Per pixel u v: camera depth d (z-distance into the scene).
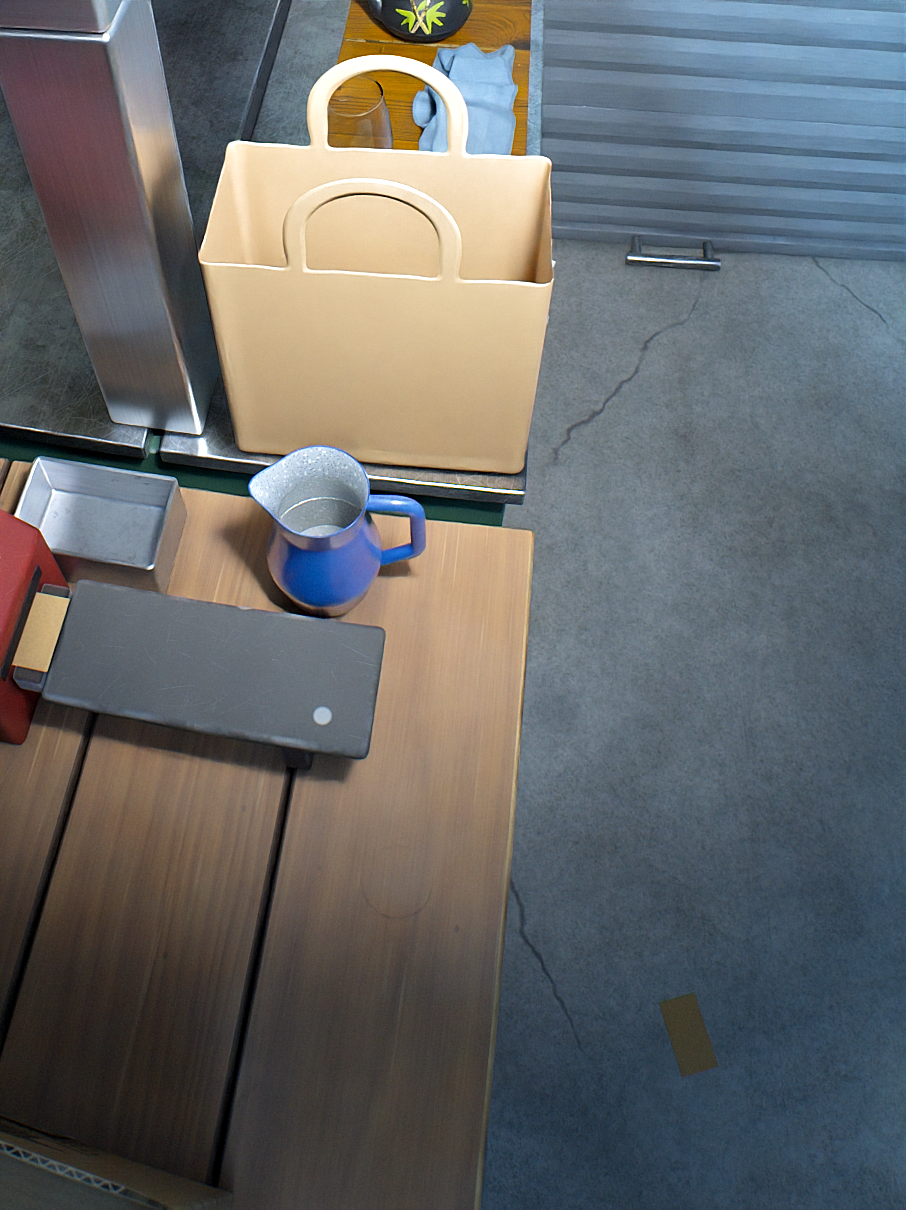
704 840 1.342
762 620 1.568
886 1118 1.061
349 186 0.747
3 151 1.325
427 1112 0.601
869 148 1.901
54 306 1.143
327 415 0.937
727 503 1.723
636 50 1.875
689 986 1.208
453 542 0.916
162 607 0.812
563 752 1.458
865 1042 1.127
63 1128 0.605
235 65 1.411
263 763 0.788
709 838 1.343
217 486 1.054
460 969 0.667
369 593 0.888
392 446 0.956
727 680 1.507
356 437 0.954
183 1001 0.663
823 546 1.645
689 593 1.617
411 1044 0.634
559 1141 1.094
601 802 1.399
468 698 0.814
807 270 2.062
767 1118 1.082
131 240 0.839
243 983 0.670
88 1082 0.626
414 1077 0.618
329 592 0.827
